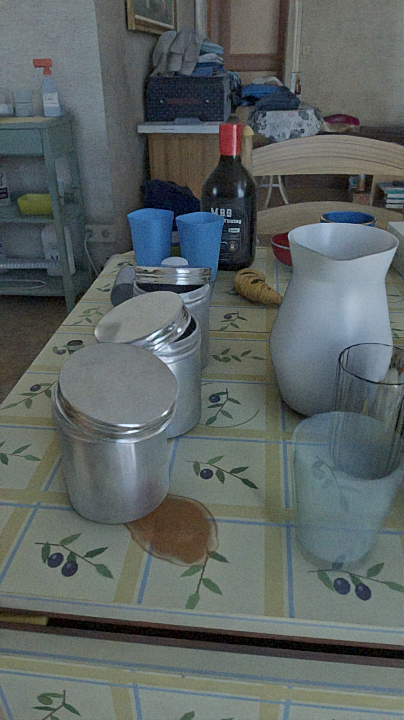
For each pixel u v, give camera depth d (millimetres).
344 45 4990
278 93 3106
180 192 2764
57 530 402
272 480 446
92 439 362
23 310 2561
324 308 461
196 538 393
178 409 484
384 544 386
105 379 375
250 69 6160
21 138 2081
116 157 2538
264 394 559
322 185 4760
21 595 357
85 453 372
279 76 6161
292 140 1126
